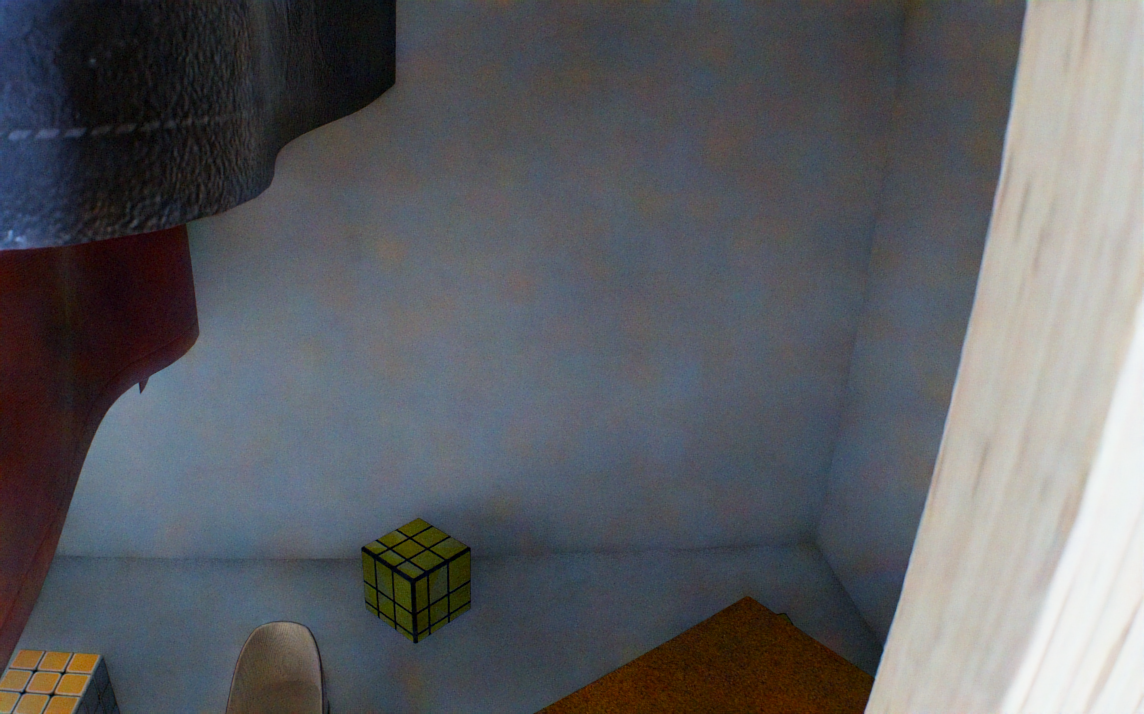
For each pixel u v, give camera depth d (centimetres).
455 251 59.7
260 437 63.1
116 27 10.3
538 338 63.0
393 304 60.6
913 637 7.5
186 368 60.2
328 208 57.3
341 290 59.7
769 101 58.5
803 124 59.4
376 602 60.7
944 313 53.8
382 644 58.9
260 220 57.0
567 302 62.3
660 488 69.4
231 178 13.5
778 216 61.8
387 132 55.9
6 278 29.5
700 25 55.9
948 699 6.9
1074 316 5.5
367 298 60.1
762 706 38.0
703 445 68.4
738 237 62.0
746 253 62.6
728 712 37.6
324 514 66.3
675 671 40.0
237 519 65.5
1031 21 5.8
